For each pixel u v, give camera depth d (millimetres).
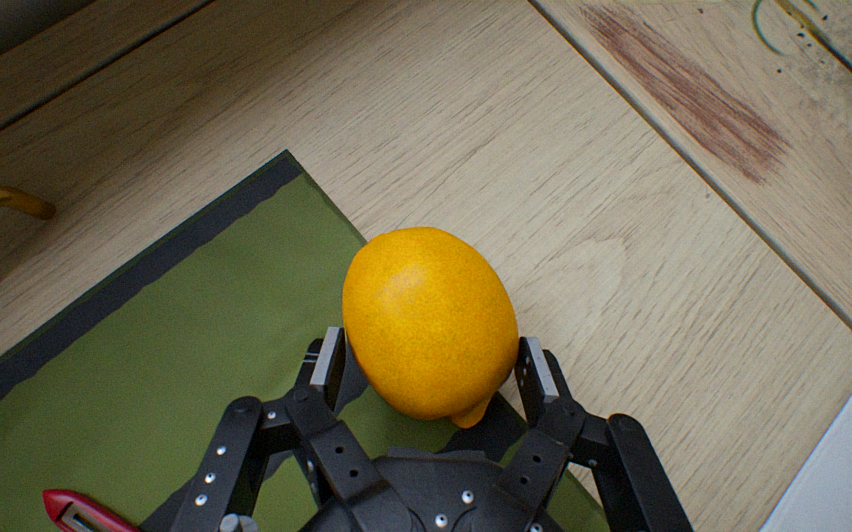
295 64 254
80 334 213
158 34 254
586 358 238
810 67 293
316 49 258
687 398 239
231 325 221
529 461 124
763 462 236
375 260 176
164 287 221
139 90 241
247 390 216
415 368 161
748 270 258
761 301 255
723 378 243
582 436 144
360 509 106
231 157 239
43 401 205
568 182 258
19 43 263
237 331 221
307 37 259
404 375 163
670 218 260
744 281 257
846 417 245
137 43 249
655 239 256
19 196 201
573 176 259
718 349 247
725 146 274
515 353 179
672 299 250
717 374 244
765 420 241
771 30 296
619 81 276
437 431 221
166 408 210
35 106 236
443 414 173
